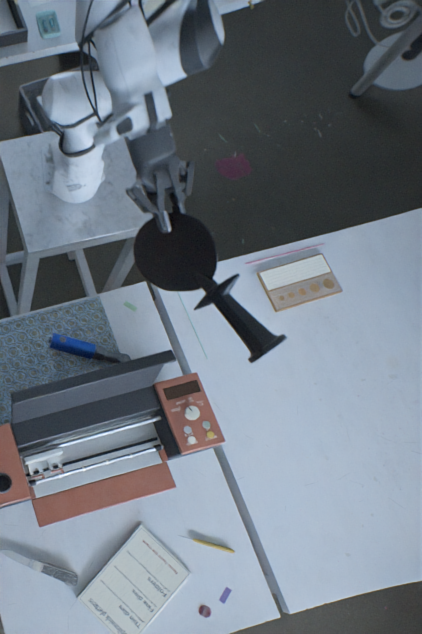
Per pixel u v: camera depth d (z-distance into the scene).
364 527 1.313
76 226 1.583
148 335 1.437
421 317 1.464
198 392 1.241
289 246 1.516
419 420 1.387
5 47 1.824
